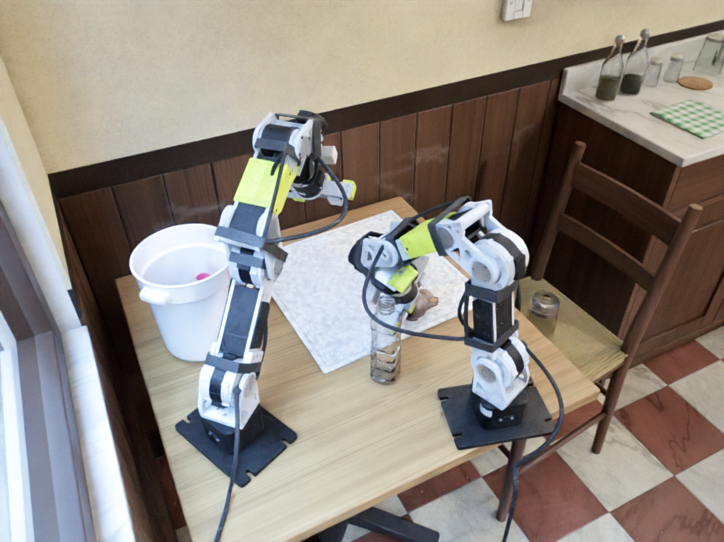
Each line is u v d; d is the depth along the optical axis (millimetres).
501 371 997
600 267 1866
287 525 951
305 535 954
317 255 1465
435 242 943
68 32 1145
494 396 1037
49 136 1232
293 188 1161
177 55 1255
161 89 1279
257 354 1007
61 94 1199
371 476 1014
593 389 1147
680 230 1388
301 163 1040
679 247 1403
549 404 1122
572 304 1743
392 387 1157
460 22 1515
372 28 1417
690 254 1816
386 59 1479
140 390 1716
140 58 1227
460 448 1046
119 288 1388
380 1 1389
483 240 909
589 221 1850
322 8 1338
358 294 1355
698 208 1353
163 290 1067
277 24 1312
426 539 1655
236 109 1378
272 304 1340
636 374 2133
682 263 1825
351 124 1538
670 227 1419
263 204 953
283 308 1323
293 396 1144
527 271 2209
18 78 1151
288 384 1166
